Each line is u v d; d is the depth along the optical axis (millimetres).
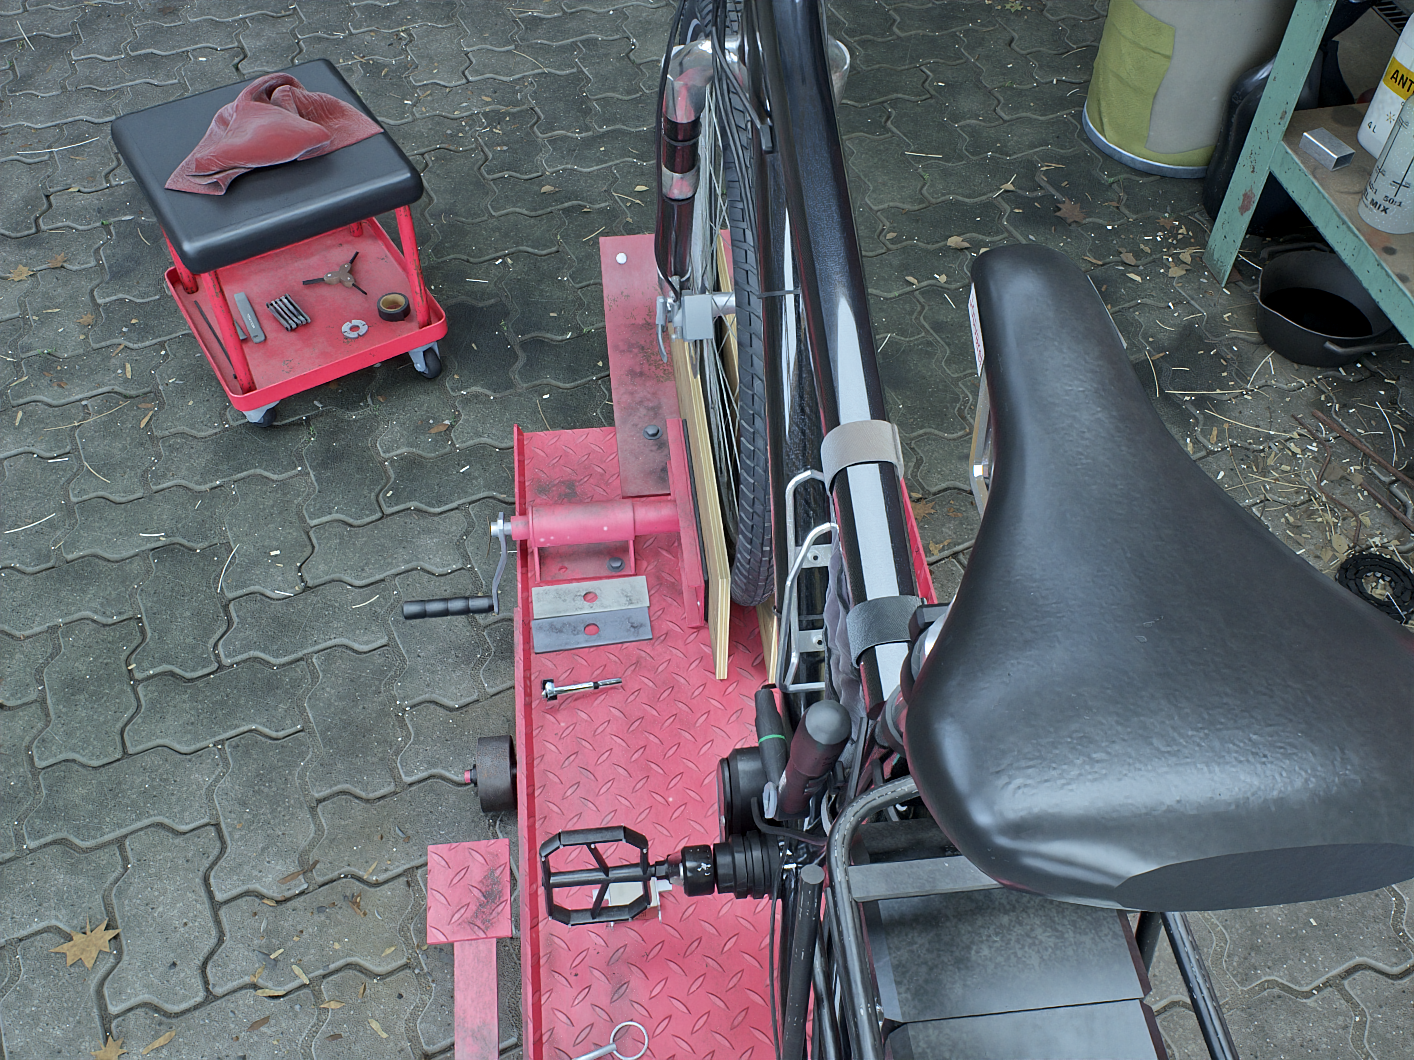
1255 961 1517
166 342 2175
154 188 1796
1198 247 2344
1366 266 1894
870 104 2636
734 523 1568
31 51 2733
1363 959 1521
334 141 1861
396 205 1836
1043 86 2674
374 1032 1459
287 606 1830
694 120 1137
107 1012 1476
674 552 1676
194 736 1697
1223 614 363
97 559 1883
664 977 1327
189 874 1577
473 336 2186
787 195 860
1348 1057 1449
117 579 1858
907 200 2428
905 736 365
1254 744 331
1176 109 2381
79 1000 1479
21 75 2675
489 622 1820
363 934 1531
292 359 2020
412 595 1844
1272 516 1945
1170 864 317
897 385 2118
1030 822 325
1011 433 421
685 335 1384
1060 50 2762
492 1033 1260
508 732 1704
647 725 1513
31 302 2233
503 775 1571
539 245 2338
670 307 1430
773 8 888
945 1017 538
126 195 2424
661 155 1202
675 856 1150
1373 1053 1452
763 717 1011
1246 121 2217
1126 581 373
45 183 2448
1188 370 2144
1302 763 328
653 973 1329
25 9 2847
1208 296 2261
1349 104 2194
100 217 2382
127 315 2213
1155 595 369
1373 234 1904
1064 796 325
